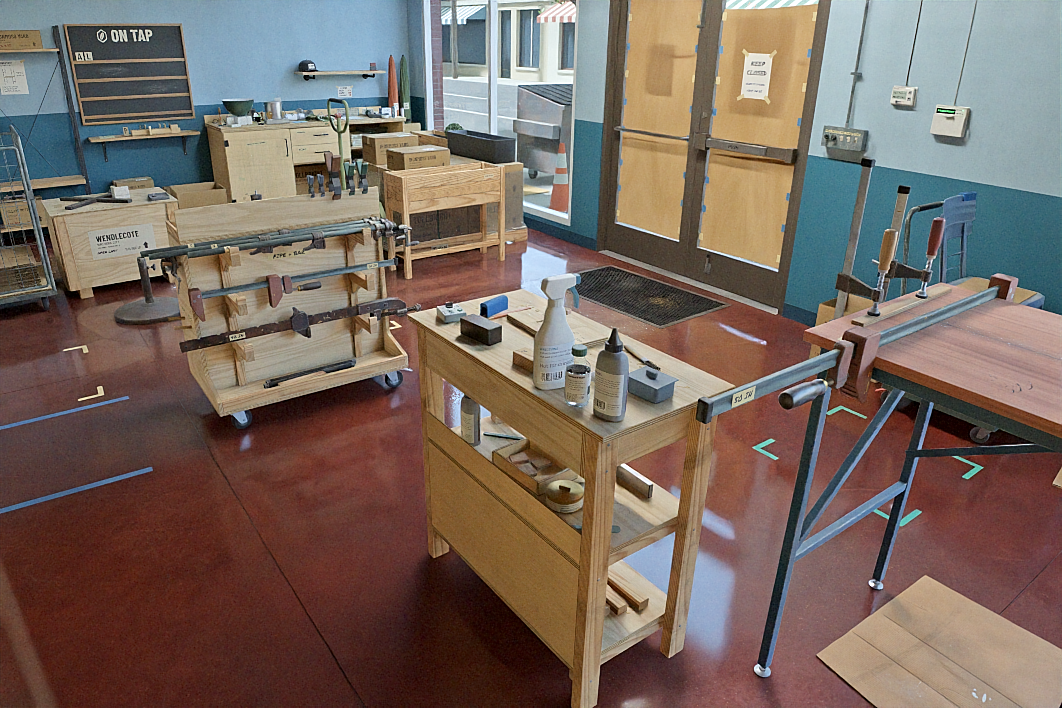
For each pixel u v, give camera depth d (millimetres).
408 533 2649
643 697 1995
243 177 6874
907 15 3725
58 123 6322
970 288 3334
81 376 3799
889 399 1962
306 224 3340
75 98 6335
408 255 5360
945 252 3363
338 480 2956
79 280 4864
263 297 3348
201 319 3130
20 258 4670
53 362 3956
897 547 2609
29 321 4521
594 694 1942
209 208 3059
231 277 3227
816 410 1711
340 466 3053
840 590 2399
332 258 3487
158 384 3730
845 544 2624
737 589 2401
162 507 2756
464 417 2225
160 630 2178
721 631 2226
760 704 1974
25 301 4863
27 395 3585
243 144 6770
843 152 4206
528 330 2079
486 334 1973
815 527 2716
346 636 2182
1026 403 1344
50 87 6193
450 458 2219
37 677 1993
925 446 3280
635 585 2199
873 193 4116
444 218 5985
